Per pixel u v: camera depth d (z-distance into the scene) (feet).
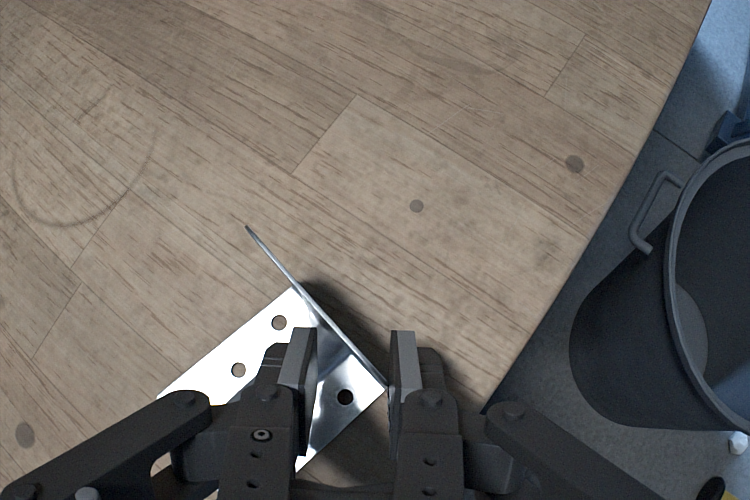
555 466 0.364
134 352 0.708
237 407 0.455
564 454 0.376
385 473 0.649
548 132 0.746
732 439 3.159
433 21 0.805
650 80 0.758
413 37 0.800
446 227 0.722
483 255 0.709
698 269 3.236
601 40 0.780
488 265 0.705
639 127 0.739
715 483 3.025
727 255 2.889
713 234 2.809
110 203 0.767
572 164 0.732
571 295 3.622
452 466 0.342
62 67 0.846
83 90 0.827
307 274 0.719
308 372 0.503
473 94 0.768
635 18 0.789
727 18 4.126
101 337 0.717
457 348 0.682
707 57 4.025
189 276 0.730
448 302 0.697
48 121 0.818
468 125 0.756
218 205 0.752
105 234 0.755
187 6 0.852
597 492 0.334
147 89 0.813
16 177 0.796
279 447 0.356
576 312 3.590
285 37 0.816
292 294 0.709
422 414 0.428
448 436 0.374
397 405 0.475
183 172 0.770
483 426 0.441
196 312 0.717
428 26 0.803
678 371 1.923
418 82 0.779
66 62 0.848
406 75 0.783
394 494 0.317
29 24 0.887
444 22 0.804
